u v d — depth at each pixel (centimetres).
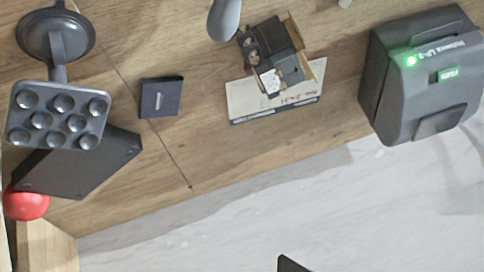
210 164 81.5
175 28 52.7
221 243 86.2
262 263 83.2
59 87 42.4
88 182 65.3
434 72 59.7
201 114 68.2
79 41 47.9
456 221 82.4
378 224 84.0
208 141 75.0
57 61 46.1
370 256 81.3
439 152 89.6
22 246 70.7
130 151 62.2
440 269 78.6
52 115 43.1
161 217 90.5
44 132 44.1
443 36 61.0
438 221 82.8
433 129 67.0
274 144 82.9
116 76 56.1
